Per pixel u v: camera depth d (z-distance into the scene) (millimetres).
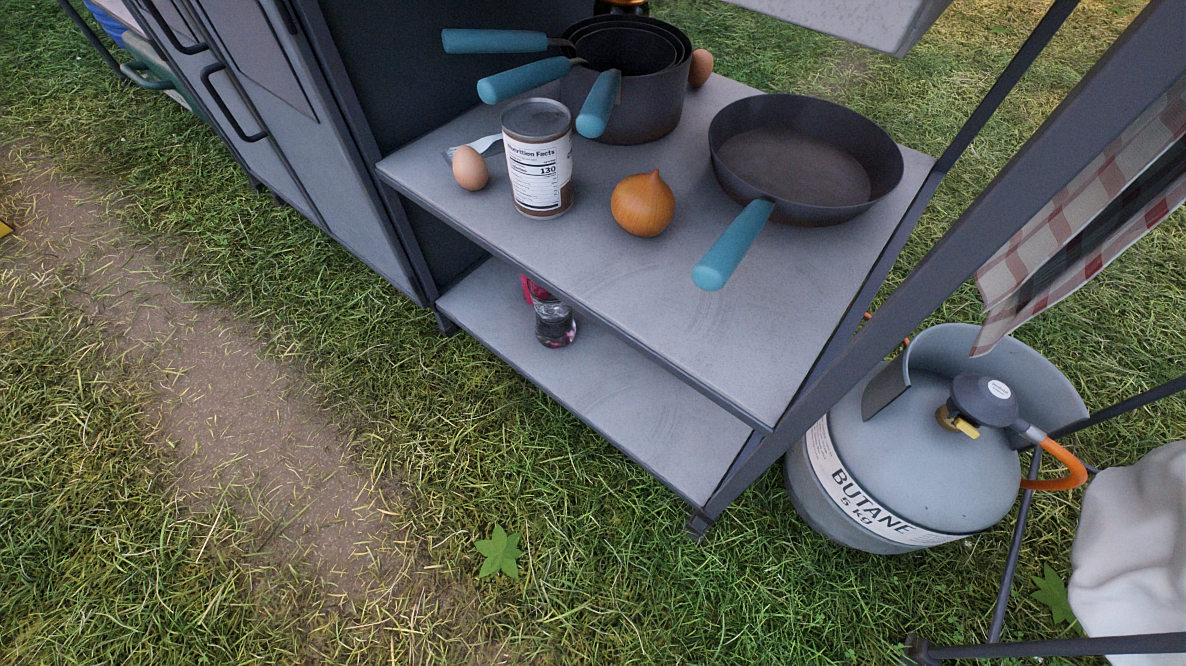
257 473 768
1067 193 295
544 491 771
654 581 695
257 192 1153
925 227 1168
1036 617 683
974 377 509
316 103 553
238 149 1004
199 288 998
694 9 1881
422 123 649
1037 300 295
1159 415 872
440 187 577
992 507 534
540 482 779
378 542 719
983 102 558
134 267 1028
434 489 767
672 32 649
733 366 438
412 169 597
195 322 941
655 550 723
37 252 1033
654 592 690
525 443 809
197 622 650
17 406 835
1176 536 457
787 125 660
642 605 680
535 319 826
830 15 182
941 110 1464
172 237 1083
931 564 721
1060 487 523
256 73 615
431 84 627
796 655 637
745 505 766
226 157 1244
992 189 189
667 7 1900
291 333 936
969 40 1791
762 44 1719
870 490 564
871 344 277
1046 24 485
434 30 590
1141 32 139
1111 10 1987
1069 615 683
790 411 380
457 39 536
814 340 457
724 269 381
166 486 760
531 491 770
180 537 709
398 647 636
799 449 700
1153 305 1035
